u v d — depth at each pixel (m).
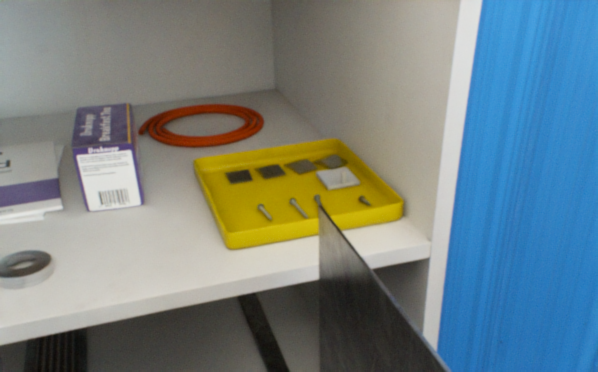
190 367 1.015
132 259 0.608
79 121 0.727
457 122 0.553
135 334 1.093
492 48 0.537
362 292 0.435
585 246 0.701
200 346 1.058
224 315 1.129
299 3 0.878
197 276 0.578
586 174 0.649
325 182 0.723
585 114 0.611
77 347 1.053
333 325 0.520
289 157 0.798
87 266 0.601
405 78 0.608
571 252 0.700
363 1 0.673
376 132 0.696
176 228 0.659
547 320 0.745
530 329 0.744
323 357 0.570
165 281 0.573
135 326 1.113
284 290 1.189
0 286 0.576
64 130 0.922
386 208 0.639
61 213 0.697
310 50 0.867
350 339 0.482
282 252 0.609
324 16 0.792
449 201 0.594
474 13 0.507
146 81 1.022
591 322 0.766
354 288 0.450
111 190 0.687
